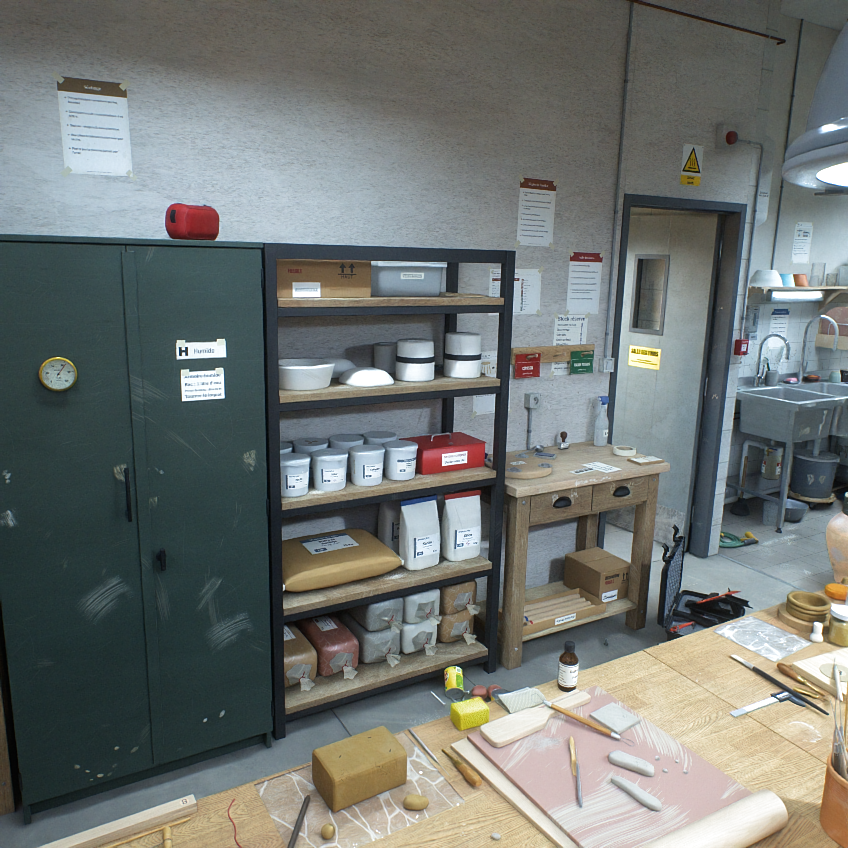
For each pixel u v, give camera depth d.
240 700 2.553
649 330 4.589
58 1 2.311
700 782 1.364
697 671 1.772
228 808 1.295
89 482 2.165
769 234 5.215
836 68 0.525
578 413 3.755
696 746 1.497
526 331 3.486
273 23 2.645
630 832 1.240
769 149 4.488
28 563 2.124
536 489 3.048
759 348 5.315
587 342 3.692
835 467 5.415
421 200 3.077
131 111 2.473
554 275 3.505
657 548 4.638
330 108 2.809
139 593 2.303
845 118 0.490
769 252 5.253
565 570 3.732
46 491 2.111
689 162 3.797
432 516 2.985
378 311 2.587
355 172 2.909
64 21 2.329
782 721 1.585
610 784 1.353
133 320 2.131
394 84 2.918
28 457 2.070
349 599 2.759
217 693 2.504
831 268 5.654
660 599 3.281
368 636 2.979
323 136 2.817
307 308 2.453
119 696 2.336
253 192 2.726
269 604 2.537
